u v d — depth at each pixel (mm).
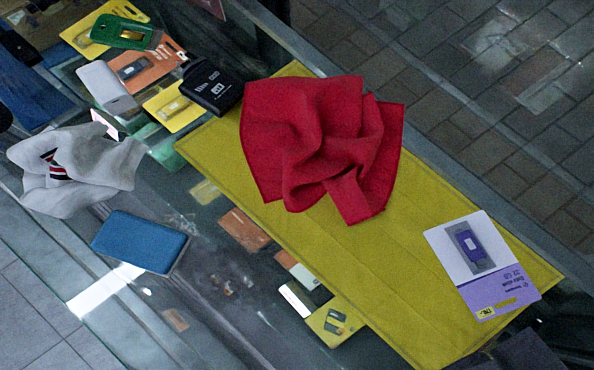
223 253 684
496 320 662
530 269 679
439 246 684
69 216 673
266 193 704
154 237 660
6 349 1552
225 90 710
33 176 704
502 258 681
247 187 707
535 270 679
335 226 692
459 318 662
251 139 722
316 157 714
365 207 673
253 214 697
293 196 679
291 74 752
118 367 1539
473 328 659
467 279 673
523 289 670
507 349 653
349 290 671
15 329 1567
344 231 691
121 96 692
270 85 717
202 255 683
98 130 696
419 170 713
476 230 690
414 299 668
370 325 660
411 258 682
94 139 698
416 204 701
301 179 668
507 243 687
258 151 720
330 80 714
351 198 673
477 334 658
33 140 662
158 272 651
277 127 714
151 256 654
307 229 692
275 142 719
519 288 671
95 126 691
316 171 687
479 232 690
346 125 723
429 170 714
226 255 683
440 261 679
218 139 725
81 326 1569
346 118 721
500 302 667
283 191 683
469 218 694
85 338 1560
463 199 703
